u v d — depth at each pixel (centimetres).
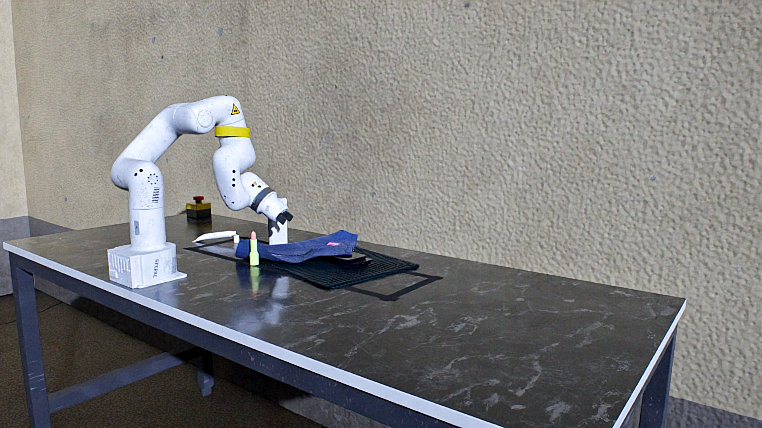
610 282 137.5
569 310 113.4
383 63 170.6
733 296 121.1
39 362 175.0
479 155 155.0
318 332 100.8
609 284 137.7
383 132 174.0
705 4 117.0
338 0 177.9
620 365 87.8
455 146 159.2
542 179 144.8
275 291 124.0
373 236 182.0
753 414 121.4
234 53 211.9
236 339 101.1
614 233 135.4
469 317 109.1
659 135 126.3
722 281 122.1
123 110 267.0
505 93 147.9
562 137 140.2
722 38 116.0
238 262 148.0
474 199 157.7
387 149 173.9
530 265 150.0
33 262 157.2
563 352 92.9
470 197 158.4
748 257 118.4
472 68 152.7
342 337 98.6
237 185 143.2
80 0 280.2
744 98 115.0
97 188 293.5
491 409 74.4
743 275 119.4
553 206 144.0
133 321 288.4
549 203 144.5
